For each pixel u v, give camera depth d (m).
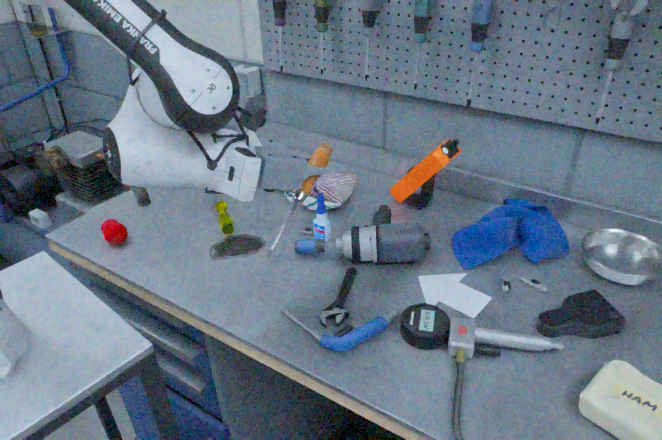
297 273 1.017
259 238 1.122
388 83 1.227
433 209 1.203
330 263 1.042
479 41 1.018
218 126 0.637
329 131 1.422
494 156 1.186
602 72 0.965
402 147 1.313
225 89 0.613
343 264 1.038
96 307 0.910
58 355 0.817
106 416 1.303
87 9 0.538
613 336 0.856
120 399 1.860
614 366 0.749
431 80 1.163
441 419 0.733
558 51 0.990
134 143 0.648
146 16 0.567
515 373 0.798
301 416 1.504
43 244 1.874
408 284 0.981
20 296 0.939
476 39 1.019
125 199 1.278
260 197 1.270
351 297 0.955
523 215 1.111
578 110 1.020
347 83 1.291
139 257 1.074
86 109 2.056
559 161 1.109
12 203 1.855
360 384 0.788
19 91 2.121
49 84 1.854
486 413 0.739
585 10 0.933
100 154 1.603
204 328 0.936
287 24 1.308
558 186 1.136
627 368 0.744
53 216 1.883
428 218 1.172
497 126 1.149
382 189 1.288
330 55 1.281
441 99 1.171
